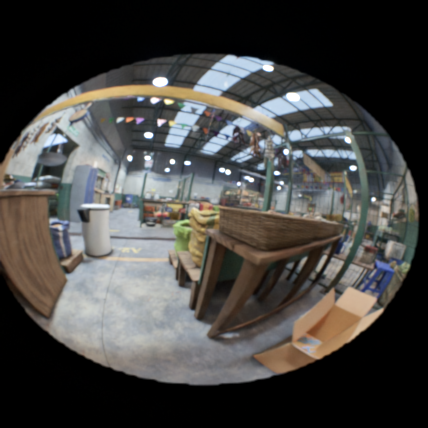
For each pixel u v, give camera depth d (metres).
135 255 1.342
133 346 0.190
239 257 0.546
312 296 0.656
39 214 0.335
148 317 0.476
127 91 0.341
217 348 0.265
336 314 0.190
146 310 0.538
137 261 1.206
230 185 11.046
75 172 1.940
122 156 5.394
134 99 2.245
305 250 0.318
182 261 0.738
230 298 0.309
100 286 0.637
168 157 8.714
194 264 0.715
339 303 0.230
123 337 0.239
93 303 0.428
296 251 0.290
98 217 1.047
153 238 2.144
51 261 0.401
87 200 2.437
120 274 0.888
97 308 0.400
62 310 0.199
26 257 0.169
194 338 0.349
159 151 8.317
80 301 0.383
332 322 0.165
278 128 1.032
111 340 0.176
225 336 0.370
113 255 1.212
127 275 0.902
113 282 0.744
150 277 0.955
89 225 0.993
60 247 0.626
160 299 0.686
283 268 0.667
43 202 0.362
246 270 0.279
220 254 0.444
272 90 1.252
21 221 0.173
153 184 8.758
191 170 9.640
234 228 0.359
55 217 2.227
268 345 0.236
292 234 0.293
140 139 6.229
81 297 0.426
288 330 0.333
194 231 0.654
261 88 1.275
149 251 1.535
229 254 0.519
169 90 0.494
